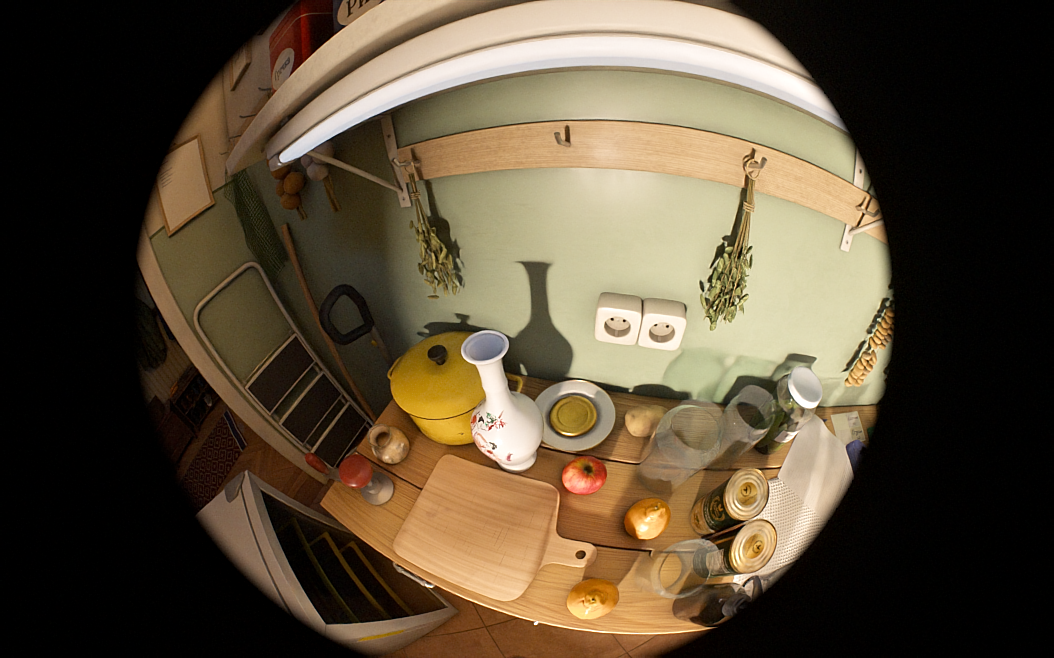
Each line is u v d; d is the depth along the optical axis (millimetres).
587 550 284
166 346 1078
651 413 422
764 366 361
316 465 352
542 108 279
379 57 94
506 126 294
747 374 387
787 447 308
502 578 262
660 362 451
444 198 408
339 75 107
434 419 405
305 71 91
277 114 118
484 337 302
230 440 1238
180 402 1102
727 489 226
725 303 305
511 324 525
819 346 280
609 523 325
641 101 231
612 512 339
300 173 445
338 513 350
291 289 855
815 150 145
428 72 98
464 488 394
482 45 84
